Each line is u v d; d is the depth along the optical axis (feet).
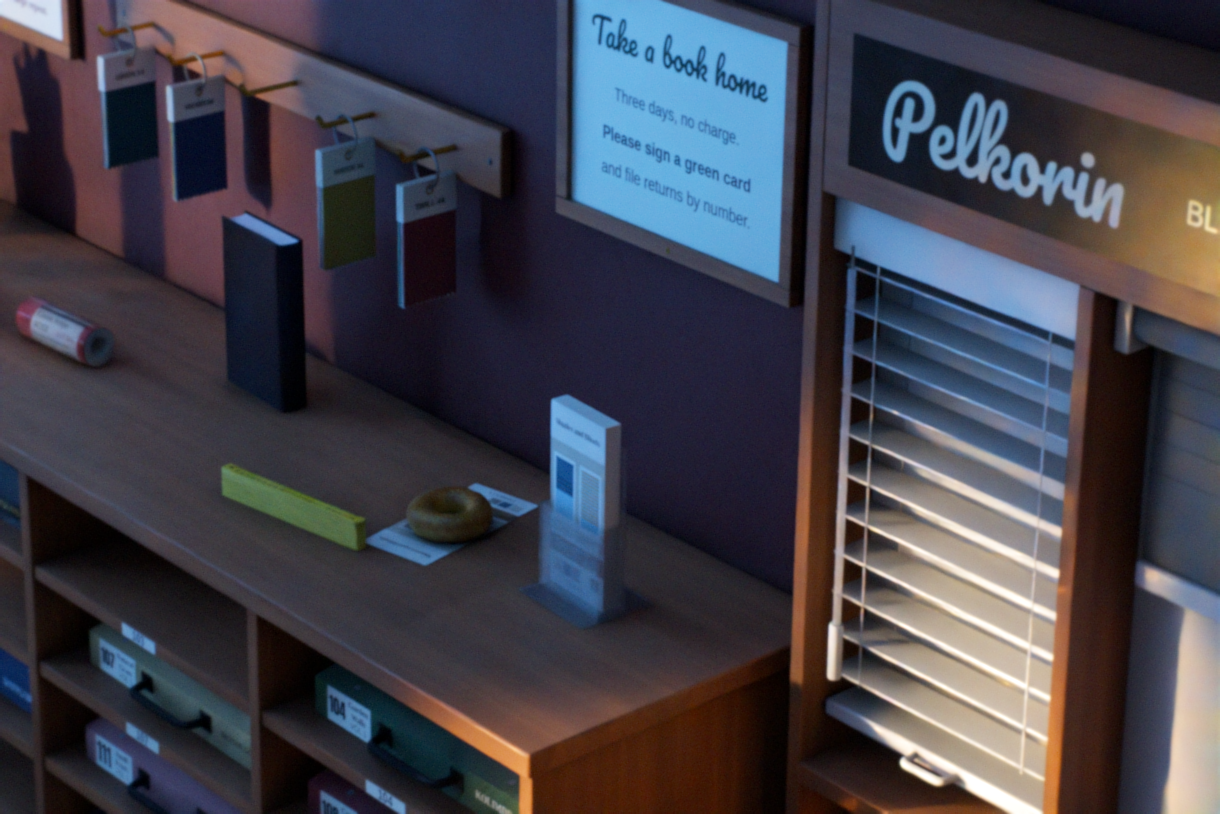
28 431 13.080
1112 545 10.191
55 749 13.506
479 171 12.574
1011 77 9.808
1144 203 9.514
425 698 11.055
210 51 13.854
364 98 13.057
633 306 12.144
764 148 11.315
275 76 13.515
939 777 10.851
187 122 13.741
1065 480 10.024
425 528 12.114
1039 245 9.878
